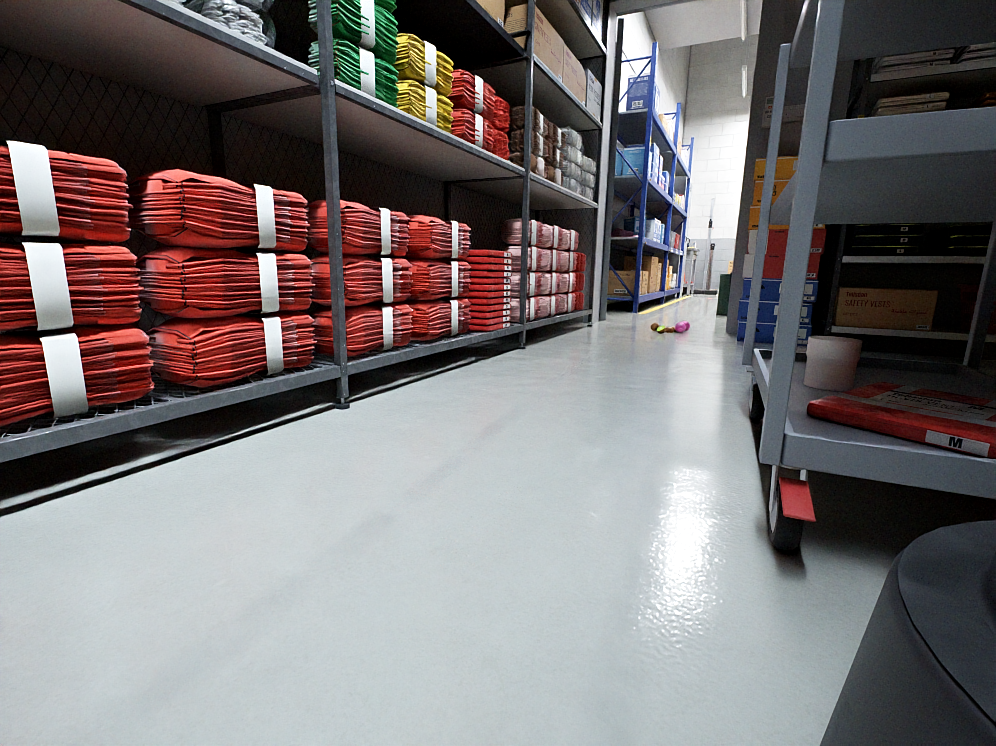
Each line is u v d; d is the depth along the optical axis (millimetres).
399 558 646
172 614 534
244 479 873
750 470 959
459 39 2016
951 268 2643
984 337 1131
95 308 826
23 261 741
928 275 2690
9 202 715
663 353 2329
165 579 593
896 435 696
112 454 974
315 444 1051
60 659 471
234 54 983
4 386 729
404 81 1473
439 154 1812
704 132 9306
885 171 603
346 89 1206
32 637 498
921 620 258
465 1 1728
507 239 2352
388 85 1371
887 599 288
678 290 7323
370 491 837
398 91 1485
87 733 398
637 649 498
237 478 877
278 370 1161
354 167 1887
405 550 664
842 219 1121
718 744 399
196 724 408
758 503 821
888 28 1004
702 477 922
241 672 460
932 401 801
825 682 462
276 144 1573
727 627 532
